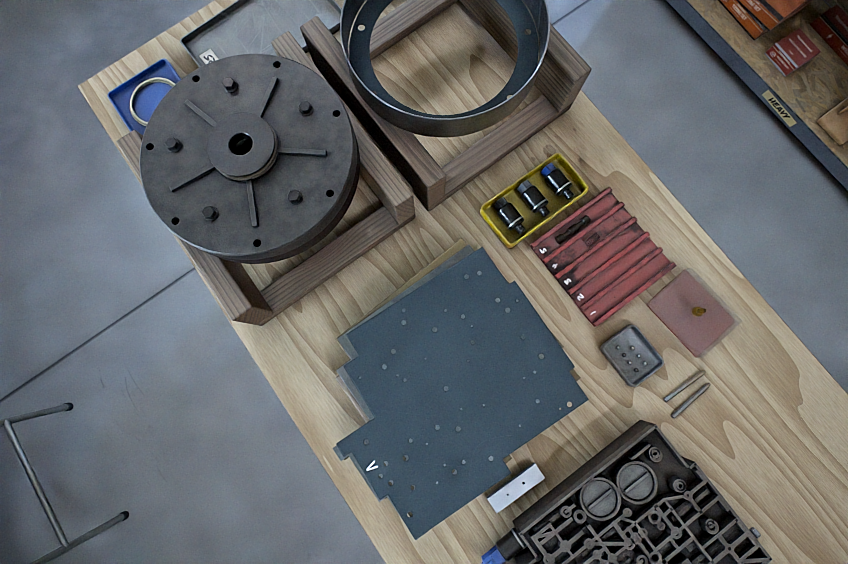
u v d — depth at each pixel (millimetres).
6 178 1666
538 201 642
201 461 1480
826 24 1529
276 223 518
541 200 642
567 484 586
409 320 606
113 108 713
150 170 533
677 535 551
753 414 614
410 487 570
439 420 583
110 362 1542
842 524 588
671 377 625
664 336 634
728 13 1587
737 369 625
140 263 1600
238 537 1438
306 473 1467
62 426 1509
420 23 717
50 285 1593
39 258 1611
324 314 650
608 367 629
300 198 521
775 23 1484
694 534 561
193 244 516
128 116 707
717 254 653
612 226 659
